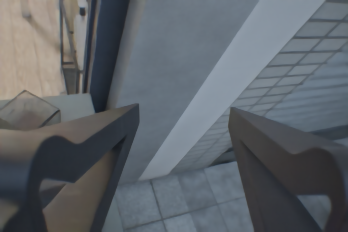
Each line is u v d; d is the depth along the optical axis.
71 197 0.090
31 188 0.052
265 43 0.608
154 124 0.812
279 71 0.745
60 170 0.062
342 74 1.071
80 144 0.070
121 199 1.264
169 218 1.278
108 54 0.582
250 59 0.649
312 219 0.085
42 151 0.054
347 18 0.615
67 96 0.648
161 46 0.518
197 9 0.462
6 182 0.051
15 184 0.051
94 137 0.078
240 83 0.741
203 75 0.651
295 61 0.721
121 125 0.101
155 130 0.852
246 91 0.795
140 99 0.664
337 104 1.404
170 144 1.001
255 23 0.538
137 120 0.123
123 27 0.529
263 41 0.600
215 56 0.597
